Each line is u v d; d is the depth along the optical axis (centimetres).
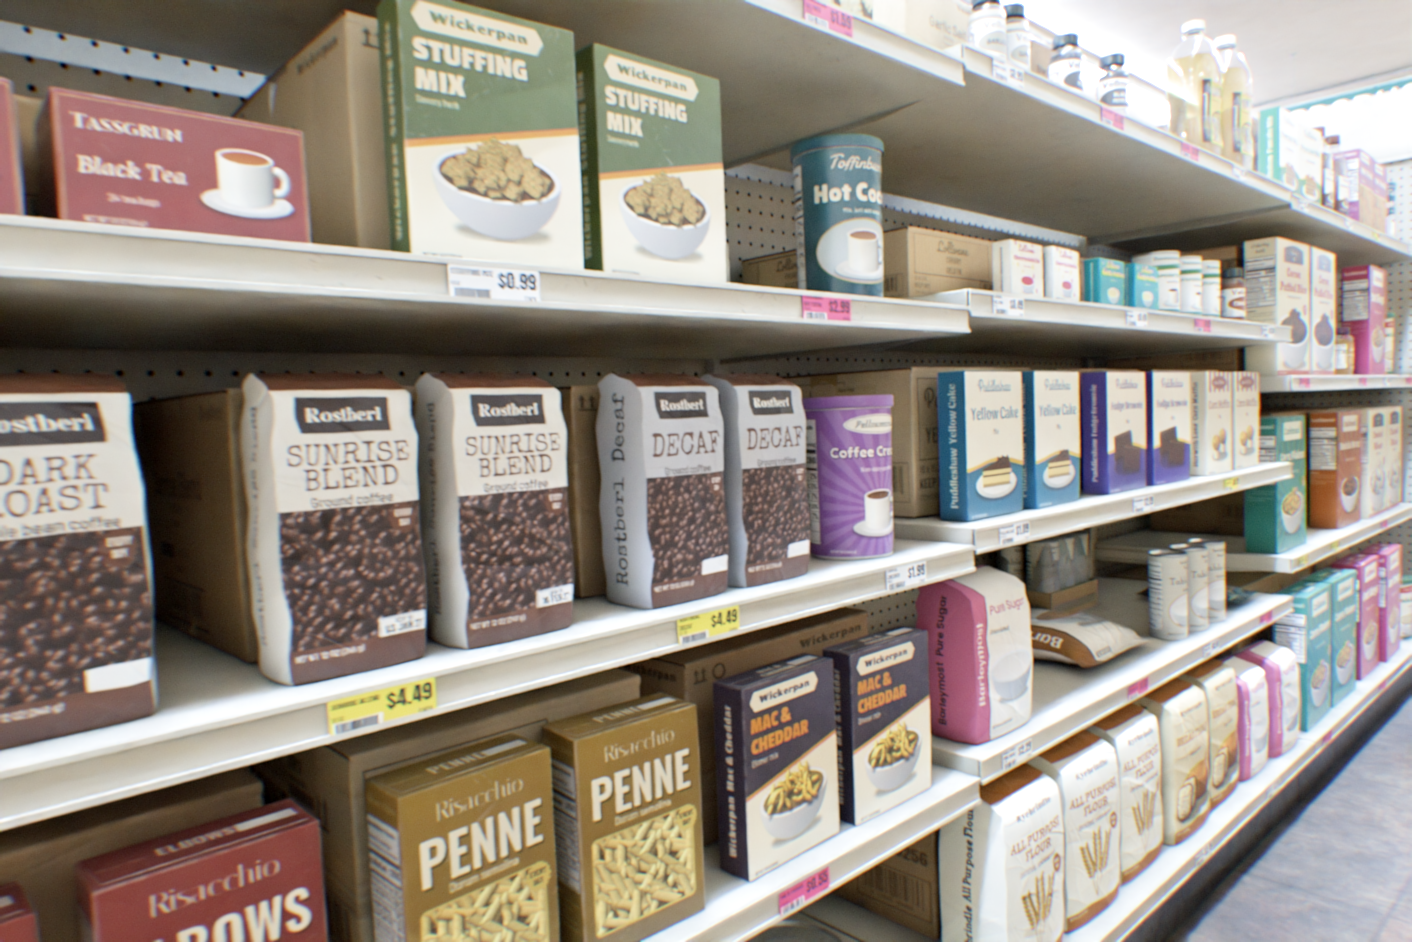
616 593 81.7
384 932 66.9
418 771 68.6
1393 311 278.9
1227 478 166.0
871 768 100.4
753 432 87.0
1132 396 145.6
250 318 67.0
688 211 81.4
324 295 57.7
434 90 65.3
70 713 51.5
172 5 78.1
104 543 52.5
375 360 104.5
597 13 83.0
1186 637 163.0
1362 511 246.5
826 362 158.0
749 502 87.0
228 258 53.8
